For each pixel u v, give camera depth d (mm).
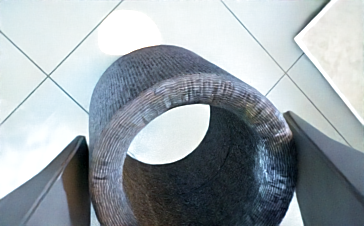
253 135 143
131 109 124
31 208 110
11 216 107
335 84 293
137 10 267
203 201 165
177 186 181
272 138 134
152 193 171
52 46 257
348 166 110
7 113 254
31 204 112
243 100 129
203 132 285
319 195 123
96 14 262
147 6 269
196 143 284
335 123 309
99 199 129
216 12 280
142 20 269
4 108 253
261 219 140
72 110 263
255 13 287
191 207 164
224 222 148
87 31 261
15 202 114
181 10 274
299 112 301
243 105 130
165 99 125
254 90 131
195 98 127
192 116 282
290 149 135
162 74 133
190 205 165
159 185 182
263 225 139
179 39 275
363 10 292
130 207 140
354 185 101
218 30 281
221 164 176
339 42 290
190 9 276
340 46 291
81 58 261
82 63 262
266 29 290
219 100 129
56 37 257
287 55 295
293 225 307
